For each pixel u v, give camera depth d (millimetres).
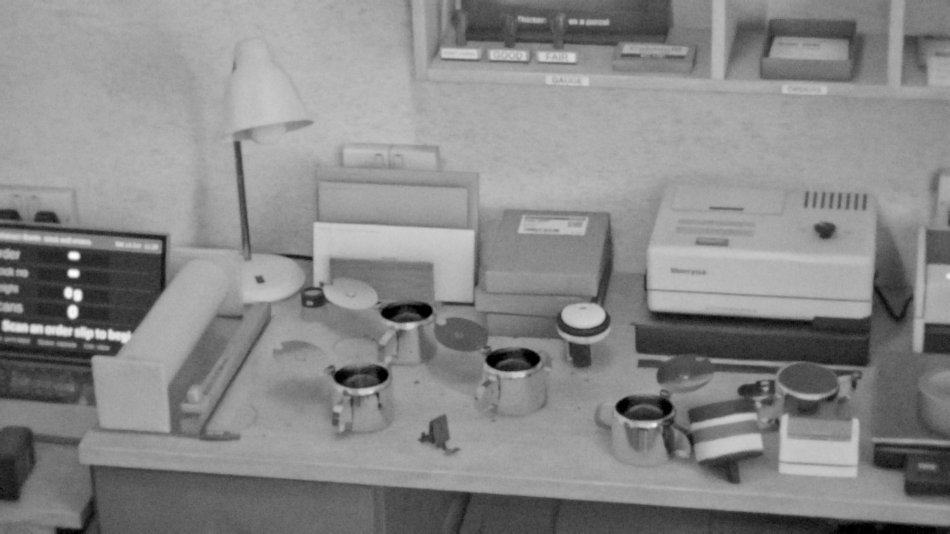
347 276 3389
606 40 3238
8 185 3635
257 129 3178
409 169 3455
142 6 3460
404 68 3422
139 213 3615
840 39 3222
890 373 3058
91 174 3602
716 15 3061
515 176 3464
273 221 3576
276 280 3436
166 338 3110
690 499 2893
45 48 3522
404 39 3402
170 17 3459
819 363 3188
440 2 3243
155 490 3061
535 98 3403
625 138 3403
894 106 3301
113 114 3549
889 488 2873
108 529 3104
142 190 3597
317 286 3421
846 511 2858
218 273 3311
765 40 3147
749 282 3162
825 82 3079
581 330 3122
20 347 3546
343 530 3031
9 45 3531
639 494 2904
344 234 3395
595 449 2987
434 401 3121
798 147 3357
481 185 3481
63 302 3519
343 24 3410
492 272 3252
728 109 3352
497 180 3472
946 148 3314
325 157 3511
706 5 3282
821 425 2905
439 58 3214
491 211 3496
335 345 3286
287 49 3445
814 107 3325
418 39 3157
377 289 3389
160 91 3516
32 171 3620
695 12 3289
